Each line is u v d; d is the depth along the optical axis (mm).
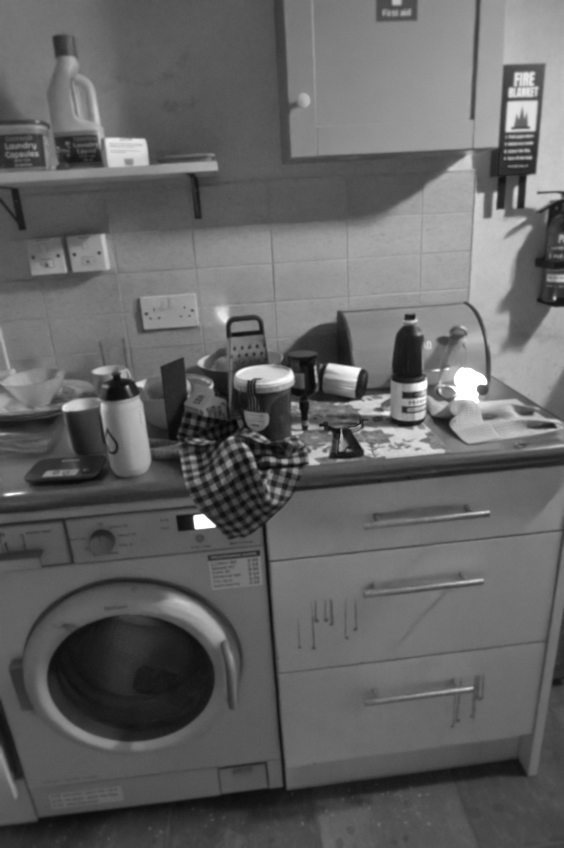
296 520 1074
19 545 1081
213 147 1387
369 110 1235
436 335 1421
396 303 1561
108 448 1012
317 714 1254
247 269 1490
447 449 1062
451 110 1251
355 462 1034
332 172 1434
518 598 1194
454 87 1235
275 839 1291
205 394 1135
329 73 1203
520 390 1698
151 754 1308
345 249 1497
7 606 1131
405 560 1131
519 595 1191
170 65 1317
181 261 1467
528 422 1118
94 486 1001
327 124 1237
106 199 1399
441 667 1241
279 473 1016
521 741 1416
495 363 1660
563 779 1383
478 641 1225
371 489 1066
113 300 1484
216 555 1136
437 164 1452
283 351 1577
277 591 1127
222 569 1149
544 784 1375
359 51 1193
